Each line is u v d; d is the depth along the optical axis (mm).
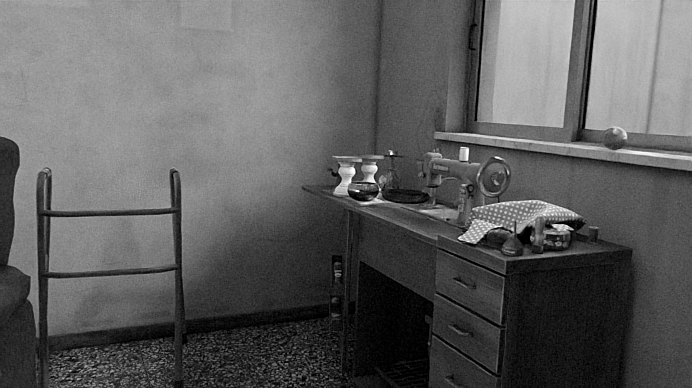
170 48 2637
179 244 2236
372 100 3101
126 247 2682
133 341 2746
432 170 2164
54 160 2506
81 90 2510
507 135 2315
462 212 1970
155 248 2738
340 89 3015
